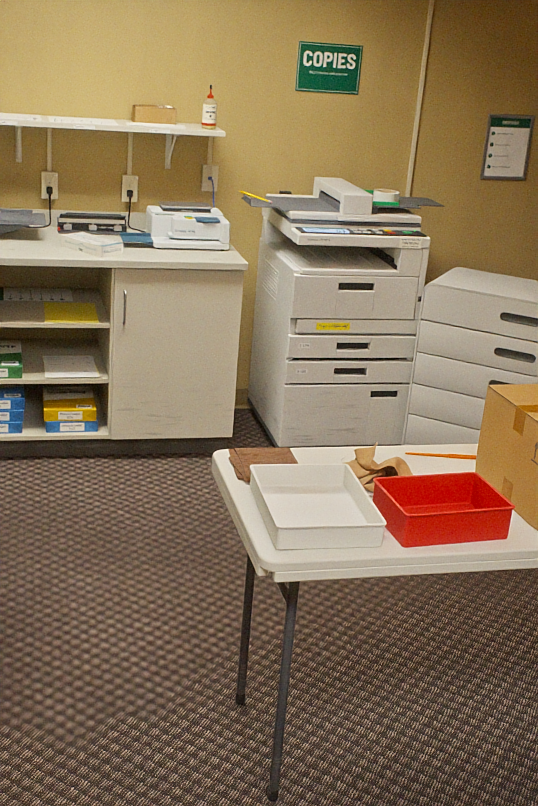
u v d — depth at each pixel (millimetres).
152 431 4399
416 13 4613
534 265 5219
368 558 2257
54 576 3501
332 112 4692
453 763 2767
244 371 5068
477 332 4110
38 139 4441
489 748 2836
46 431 4340
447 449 2870
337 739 2822
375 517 2341
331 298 4297
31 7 4243
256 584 3555
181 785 2608
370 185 4862
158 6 4354
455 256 5099
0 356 4312
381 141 4795
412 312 4407
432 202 4571
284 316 4384
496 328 4071
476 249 5111
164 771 2651
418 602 3527
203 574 3590
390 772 2714
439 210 4989
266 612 3393
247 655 2879
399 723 2907
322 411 4485
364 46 4614
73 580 3486
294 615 2386
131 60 4409
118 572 3558
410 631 3354
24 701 2870
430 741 2844
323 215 4288
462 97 4806
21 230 4437
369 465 2551
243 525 2369
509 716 2976
